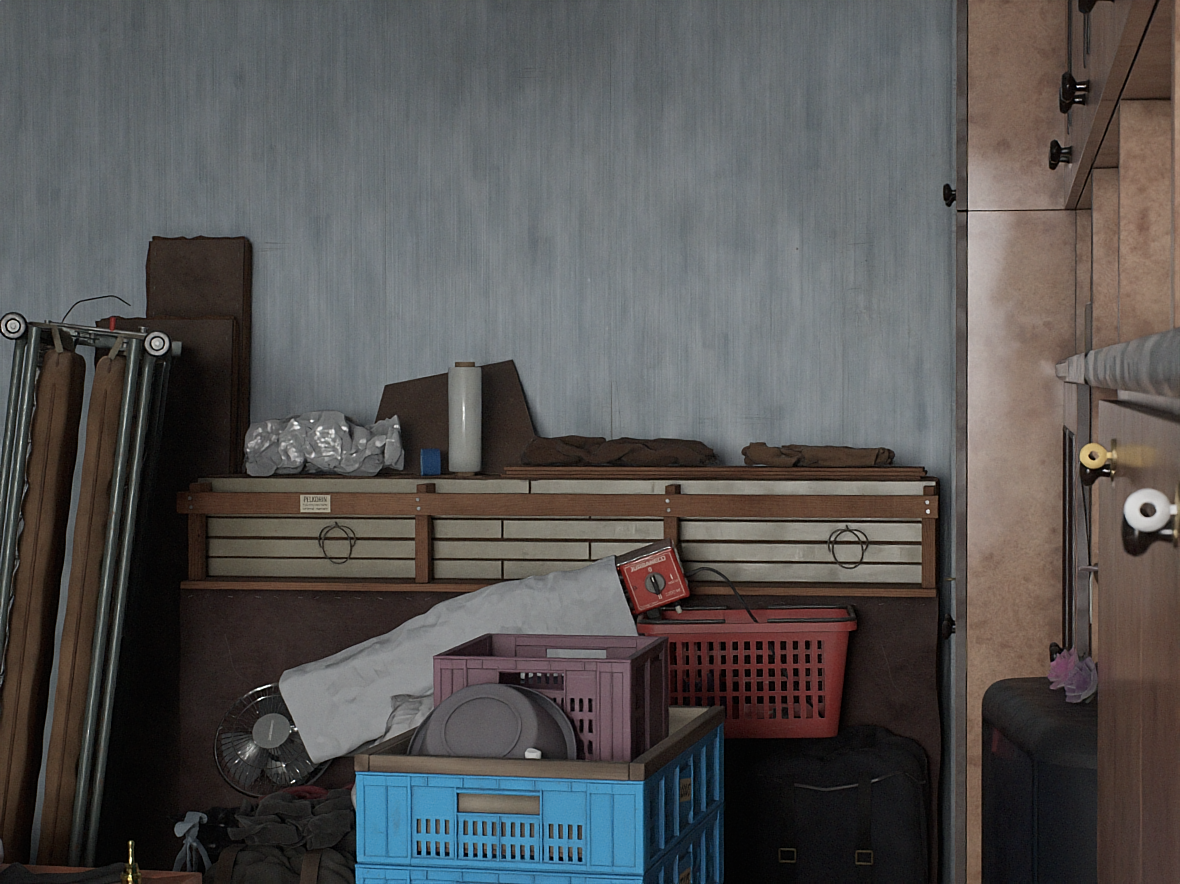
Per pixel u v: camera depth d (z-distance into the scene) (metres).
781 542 5.421
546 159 5.913
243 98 6.023
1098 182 3.543
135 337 4.753
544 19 5.904
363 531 5.551
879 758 5.042
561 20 5.898
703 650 5.022
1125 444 2.059
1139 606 1.831
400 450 5.589
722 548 5.426
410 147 5.963
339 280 5.999
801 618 4.993
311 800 4.998
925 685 5.270
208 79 6.035
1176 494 1.359
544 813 3.448
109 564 4.671
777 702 5.029
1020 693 3.301
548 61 5.905
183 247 5.991
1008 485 4.483
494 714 3.575
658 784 3.547
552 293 5.920
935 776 5.275
